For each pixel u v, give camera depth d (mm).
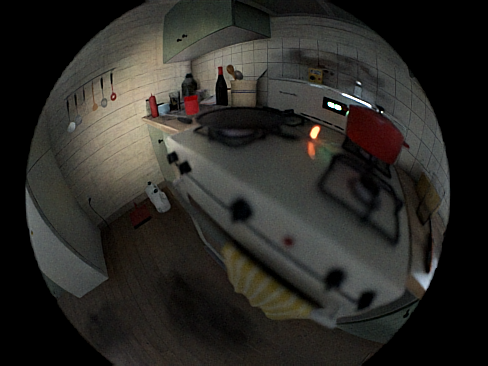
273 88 617
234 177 260
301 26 268
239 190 261
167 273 909
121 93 725
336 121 483
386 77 157
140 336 424
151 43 548
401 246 110
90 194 906
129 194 1325
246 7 200
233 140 378
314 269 206
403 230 131
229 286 865
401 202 141
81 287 413
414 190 219
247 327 625
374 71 196
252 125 333
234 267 313
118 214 1277
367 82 276
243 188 249
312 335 490
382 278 92
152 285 810
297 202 211
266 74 659
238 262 277
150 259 979
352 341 278
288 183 243
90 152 759
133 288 748
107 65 393
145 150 1257
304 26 257
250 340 543
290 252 238
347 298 158
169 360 319
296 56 453
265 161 295
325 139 414
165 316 636
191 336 547
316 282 209
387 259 109
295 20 246
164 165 1205
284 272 283
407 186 237
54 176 356
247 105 734
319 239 170
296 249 220
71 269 346
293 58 474
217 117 407
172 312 674
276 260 281
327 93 433
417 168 226
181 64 951
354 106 258
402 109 184
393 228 144
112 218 1222
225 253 301
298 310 189
